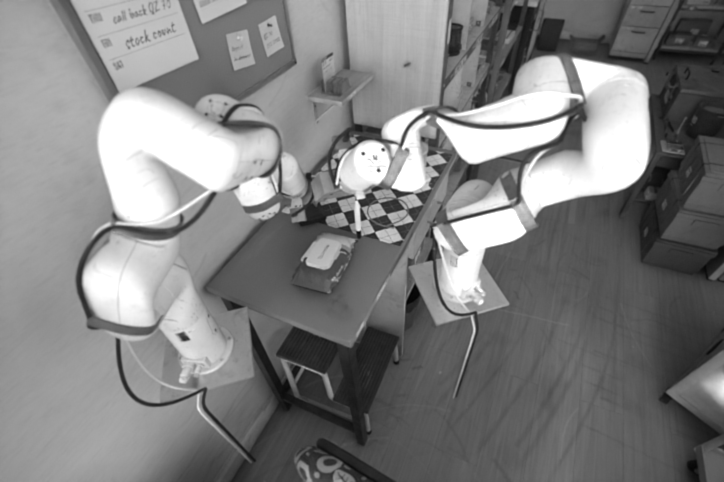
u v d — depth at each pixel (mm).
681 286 2117
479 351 1869
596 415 1645
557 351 1859
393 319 1647
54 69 601
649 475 1486
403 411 1676
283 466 1533
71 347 754
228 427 1391
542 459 1531
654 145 2239
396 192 1287
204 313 772
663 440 1572
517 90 565
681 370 1779
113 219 512
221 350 855
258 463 1542
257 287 1019
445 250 891
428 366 1821
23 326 665
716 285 2117
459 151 622
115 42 652
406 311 1790
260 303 982
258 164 560
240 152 496
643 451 1545
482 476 1494
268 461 1547
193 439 1214
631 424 1617
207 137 475
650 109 2557
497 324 1973
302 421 1655
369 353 1610
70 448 818
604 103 542
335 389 1752
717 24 4278
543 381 1756
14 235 614
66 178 658
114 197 498
